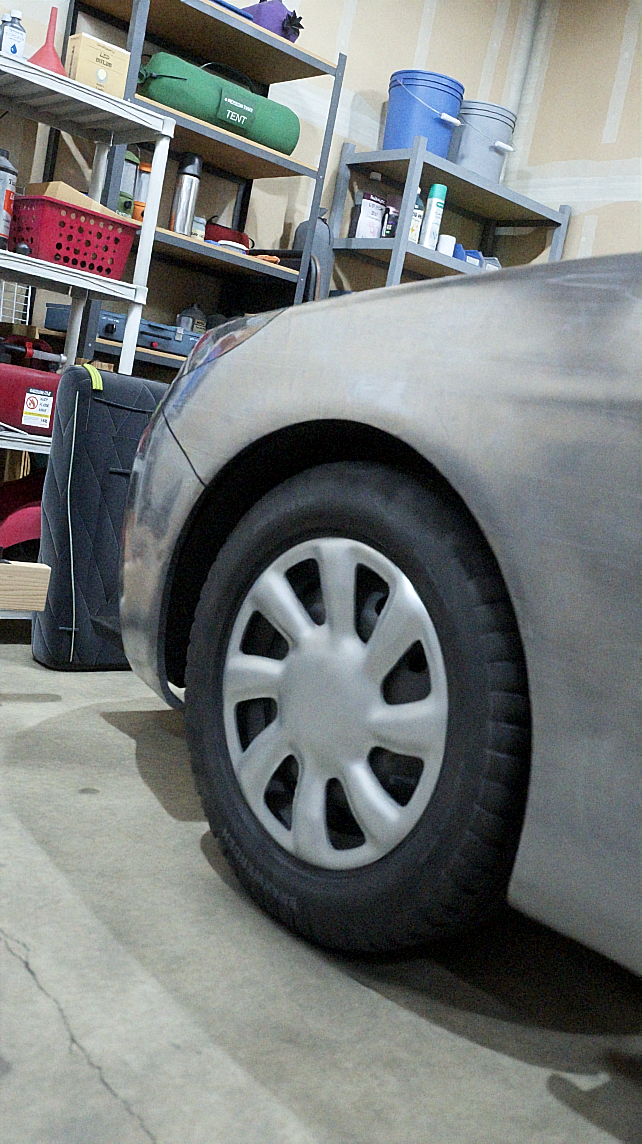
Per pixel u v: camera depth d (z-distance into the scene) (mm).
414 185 3875
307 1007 1257
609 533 1051
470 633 1204
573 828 1073
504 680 1177
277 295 3777
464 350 1237
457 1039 1251
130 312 2633
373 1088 1126
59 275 2477
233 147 3465
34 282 2786
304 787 1406
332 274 4267
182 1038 1149
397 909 1265
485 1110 1125
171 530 1610
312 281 3635
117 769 1916
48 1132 968
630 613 1030
